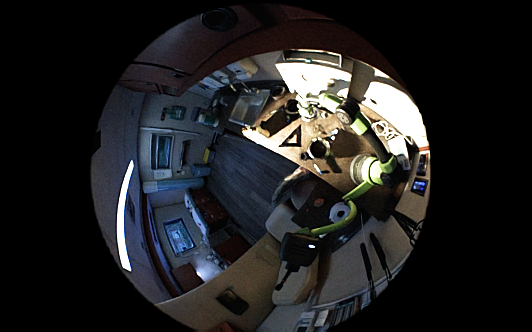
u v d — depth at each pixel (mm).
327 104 199
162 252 946
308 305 177
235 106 848
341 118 190
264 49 87
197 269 1168
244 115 971
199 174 2521
